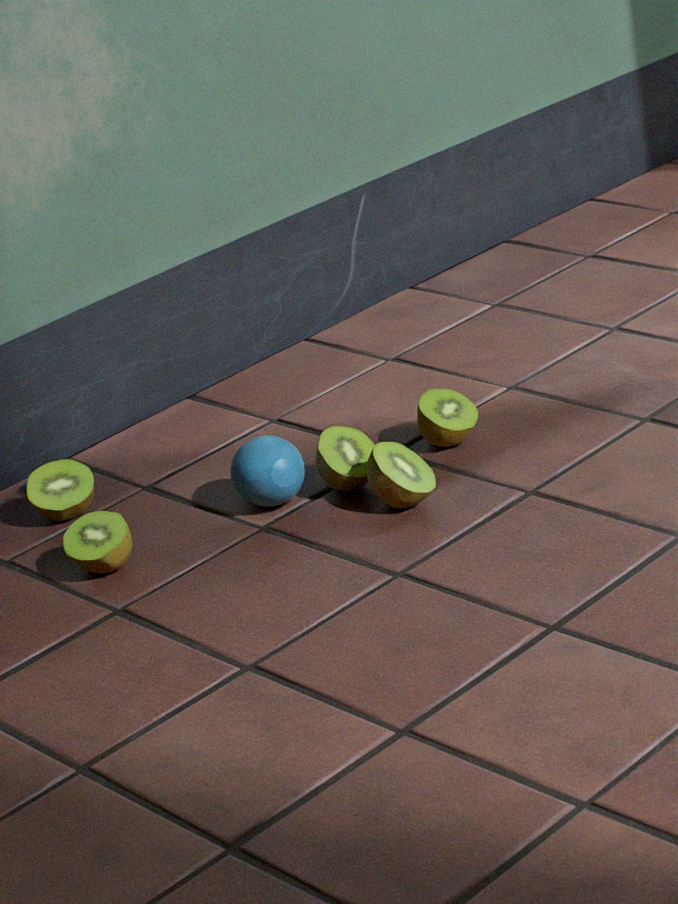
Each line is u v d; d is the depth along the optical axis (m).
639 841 1.105
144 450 1.747
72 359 1.739
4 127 1.633
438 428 1.621
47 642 1.440
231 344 1.872
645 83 2.249
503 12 2.050
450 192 2.047
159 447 1.748
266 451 1.563
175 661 1.388
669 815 1.123
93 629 1.452
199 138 1.790
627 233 2.091
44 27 1.640
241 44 1.802
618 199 2.204
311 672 1.343
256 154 1.845
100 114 1.703
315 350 1.909
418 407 1.636
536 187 2.145
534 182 2.141
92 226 1.724
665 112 2.288
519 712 1.255
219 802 1.211
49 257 1.698
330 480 1.582
